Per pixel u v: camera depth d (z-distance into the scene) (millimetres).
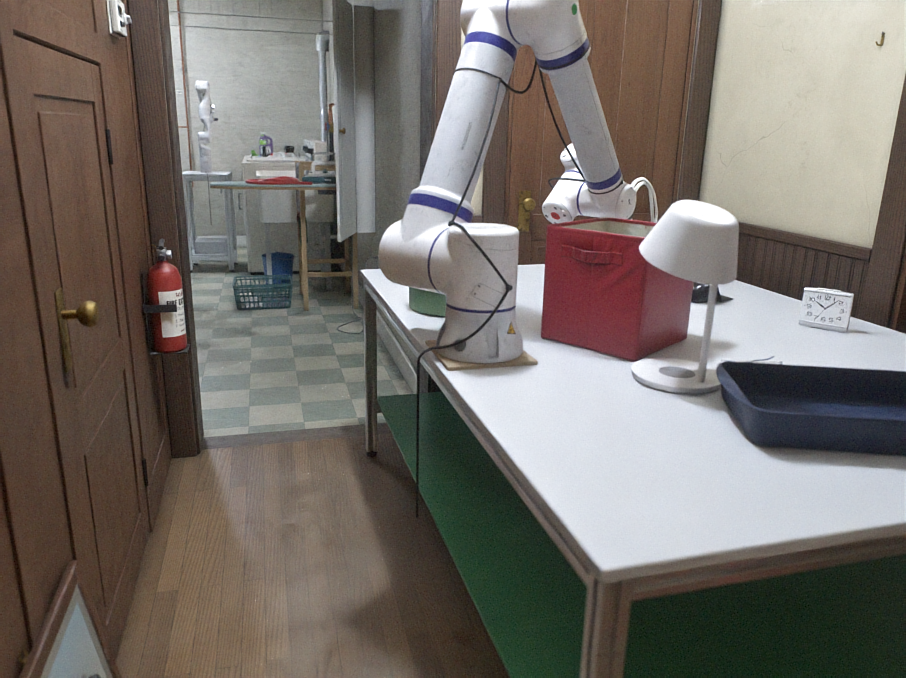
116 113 2030
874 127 2121
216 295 5280
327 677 1650
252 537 2201
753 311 2120
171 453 2700
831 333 1902
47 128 1367
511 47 1682
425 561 2102
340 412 3180
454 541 1788
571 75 1700
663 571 873
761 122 2595
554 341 1765
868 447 1164
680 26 2769
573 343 1723
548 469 1095
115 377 1837
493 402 1359
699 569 903
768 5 2529
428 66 2625
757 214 2642
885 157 2089
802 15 2375
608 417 1302
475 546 1769
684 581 904
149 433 2293
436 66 2559
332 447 2832
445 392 1547
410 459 2225
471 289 1530
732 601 1585
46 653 1120
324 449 2812
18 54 1212
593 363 1604
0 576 1016
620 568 853
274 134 7159
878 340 1847
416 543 2192
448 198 1630
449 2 2505
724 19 2769
